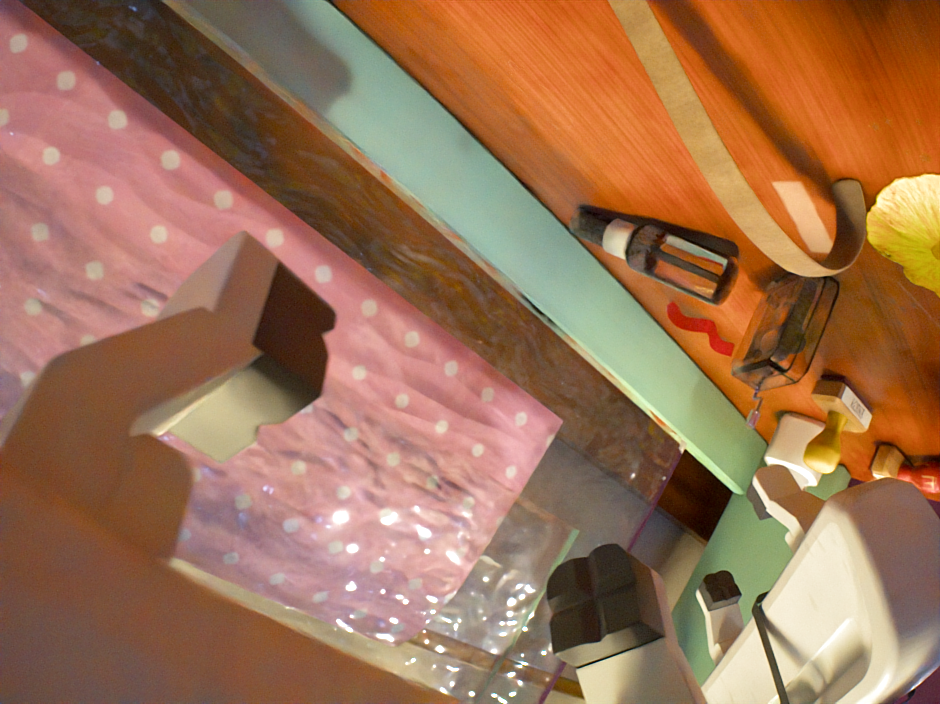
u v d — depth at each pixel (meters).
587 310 0.489
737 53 0.241
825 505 0.219
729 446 0.611
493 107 0.378
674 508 0.686
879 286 0.318
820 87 0.230
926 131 0.212
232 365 0.060
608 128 0.337
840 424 0.435
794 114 0.252
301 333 0.072
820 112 0.241
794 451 0.520
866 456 0.531
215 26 0.324
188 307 0.070
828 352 0.414
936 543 0.192
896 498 0.206
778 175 0.293
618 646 0.111
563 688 0.508
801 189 0.291
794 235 0.326
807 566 0.229
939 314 0.302
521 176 0.438
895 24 0.180
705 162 0.234
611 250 0.409
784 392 0.515
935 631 0.174
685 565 0.771
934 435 0.419
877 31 0.188
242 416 0.071
